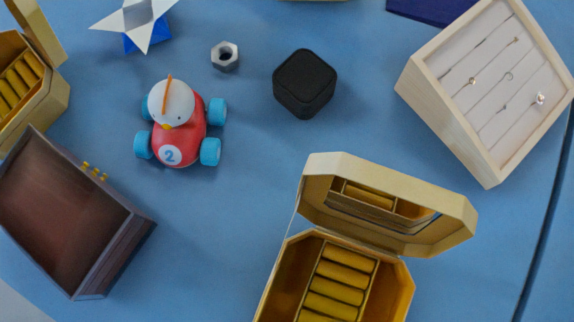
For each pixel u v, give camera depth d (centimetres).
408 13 50.2
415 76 42.0
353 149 45.8
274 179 45.0
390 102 47.3
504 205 43.9
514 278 41.6
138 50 49.6
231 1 51.3
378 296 41.0
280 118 46.9
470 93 42.4
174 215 44.0
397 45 49.4
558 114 42.8
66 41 50.3
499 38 43.6
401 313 36.4
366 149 45.8
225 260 42.7
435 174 45.0
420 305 41.1
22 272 42.1
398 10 50.3
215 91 47.9
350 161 27.4
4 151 42.6
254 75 48.4
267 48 49.4
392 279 41.5
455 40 42.7
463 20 41.9
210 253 42.9
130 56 49.4
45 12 51.8
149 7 51.2
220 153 45.5
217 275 42.2
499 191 44.3
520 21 44.5
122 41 50.0
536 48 44.5
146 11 51.0
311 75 43.1
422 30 50.0
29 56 46.3
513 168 41.1
